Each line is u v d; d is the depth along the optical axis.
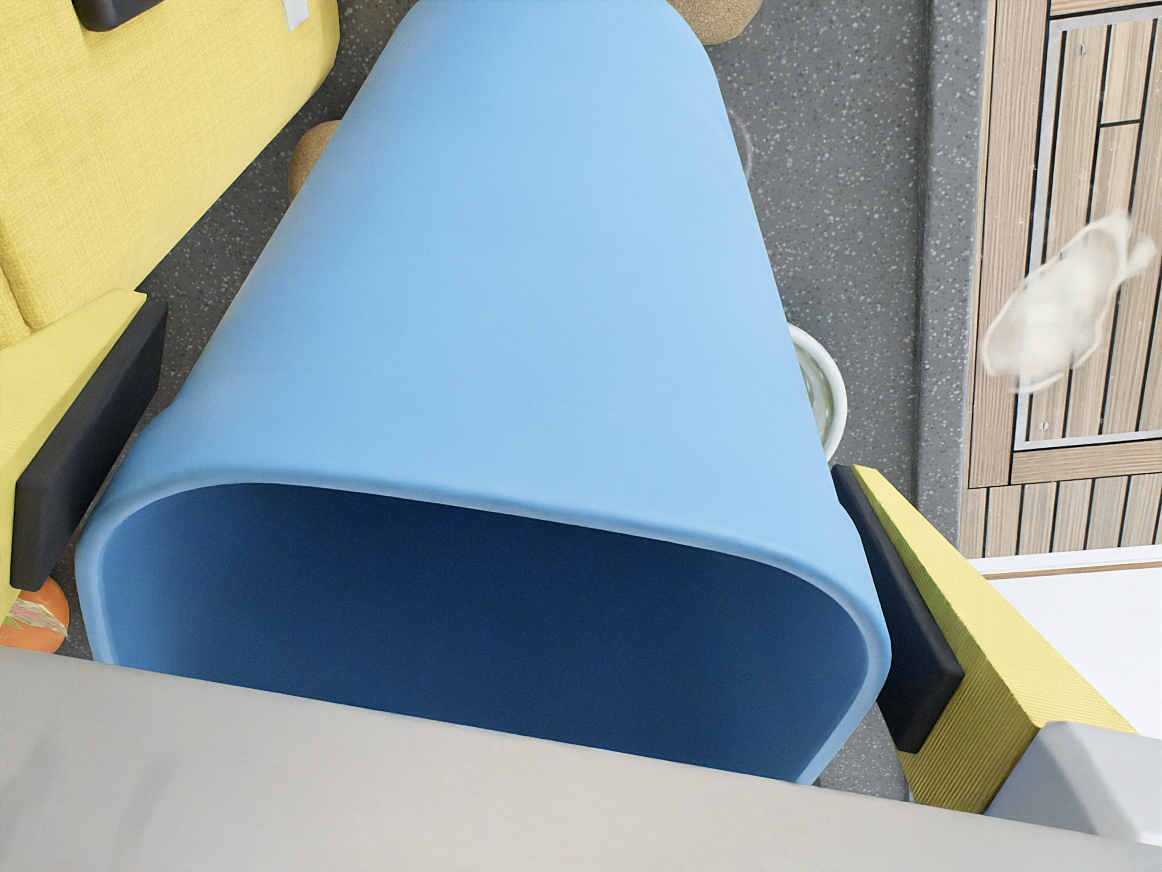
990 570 1.654
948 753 0.083
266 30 0.329
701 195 0.107
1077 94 1.295
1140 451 1.559
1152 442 1.550
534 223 0.095
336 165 0.106
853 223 0.442
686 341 0.088
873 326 0.466
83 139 0.208
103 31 0.223
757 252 0.109
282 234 0.099
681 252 0.097
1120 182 1.349
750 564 0.118
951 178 0.414
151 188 0.251
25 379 0.076
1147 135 1.316
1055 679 0.081
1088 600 1.569
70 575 0.572
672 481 0.075
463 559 0.139
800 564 0.074
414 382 0.077
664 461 0.076
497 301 0.086
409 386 0.077
